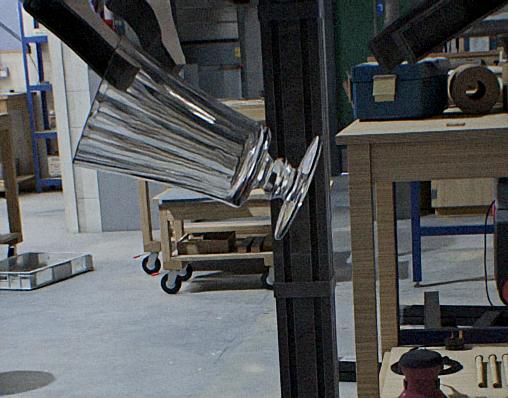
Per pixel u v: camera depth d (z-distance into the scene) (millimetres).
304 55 1268
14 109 11046
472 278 5676
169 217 5575
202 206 5550
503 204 4904
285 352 1341
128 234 7832
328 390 1347
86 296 5777
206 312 5249
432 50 852
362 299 2510
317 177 1289
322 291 1317
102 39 812
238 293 5636
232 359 4396
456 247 6585
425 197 8196
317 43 1254
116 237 7725
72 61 7766
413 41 858
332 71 10584
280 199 1308
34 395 4060
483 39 9830
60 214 9134
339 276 5922
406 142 2428
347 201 8924
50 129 11049
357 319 2522
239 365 4304
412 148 2429
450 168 2429
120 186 7932
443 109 2983
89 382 4188
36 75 10941
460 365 3093
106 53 830
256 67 10665
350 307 5182
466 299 5211
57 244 7563
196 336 4799
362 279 2500
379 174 2451
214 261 6579
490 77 2842
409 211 7796
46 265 6769
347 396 3836
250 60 10657
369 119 2821
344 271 6051
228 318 5101
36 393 4084
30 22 10829
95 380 4210
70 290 5958
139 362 4431
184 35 9853
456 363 3115
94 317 5278
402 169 2443
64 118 7854
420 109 2771
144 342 4747
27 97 10593
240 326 4934
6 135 6679
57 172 10882
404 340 3453
